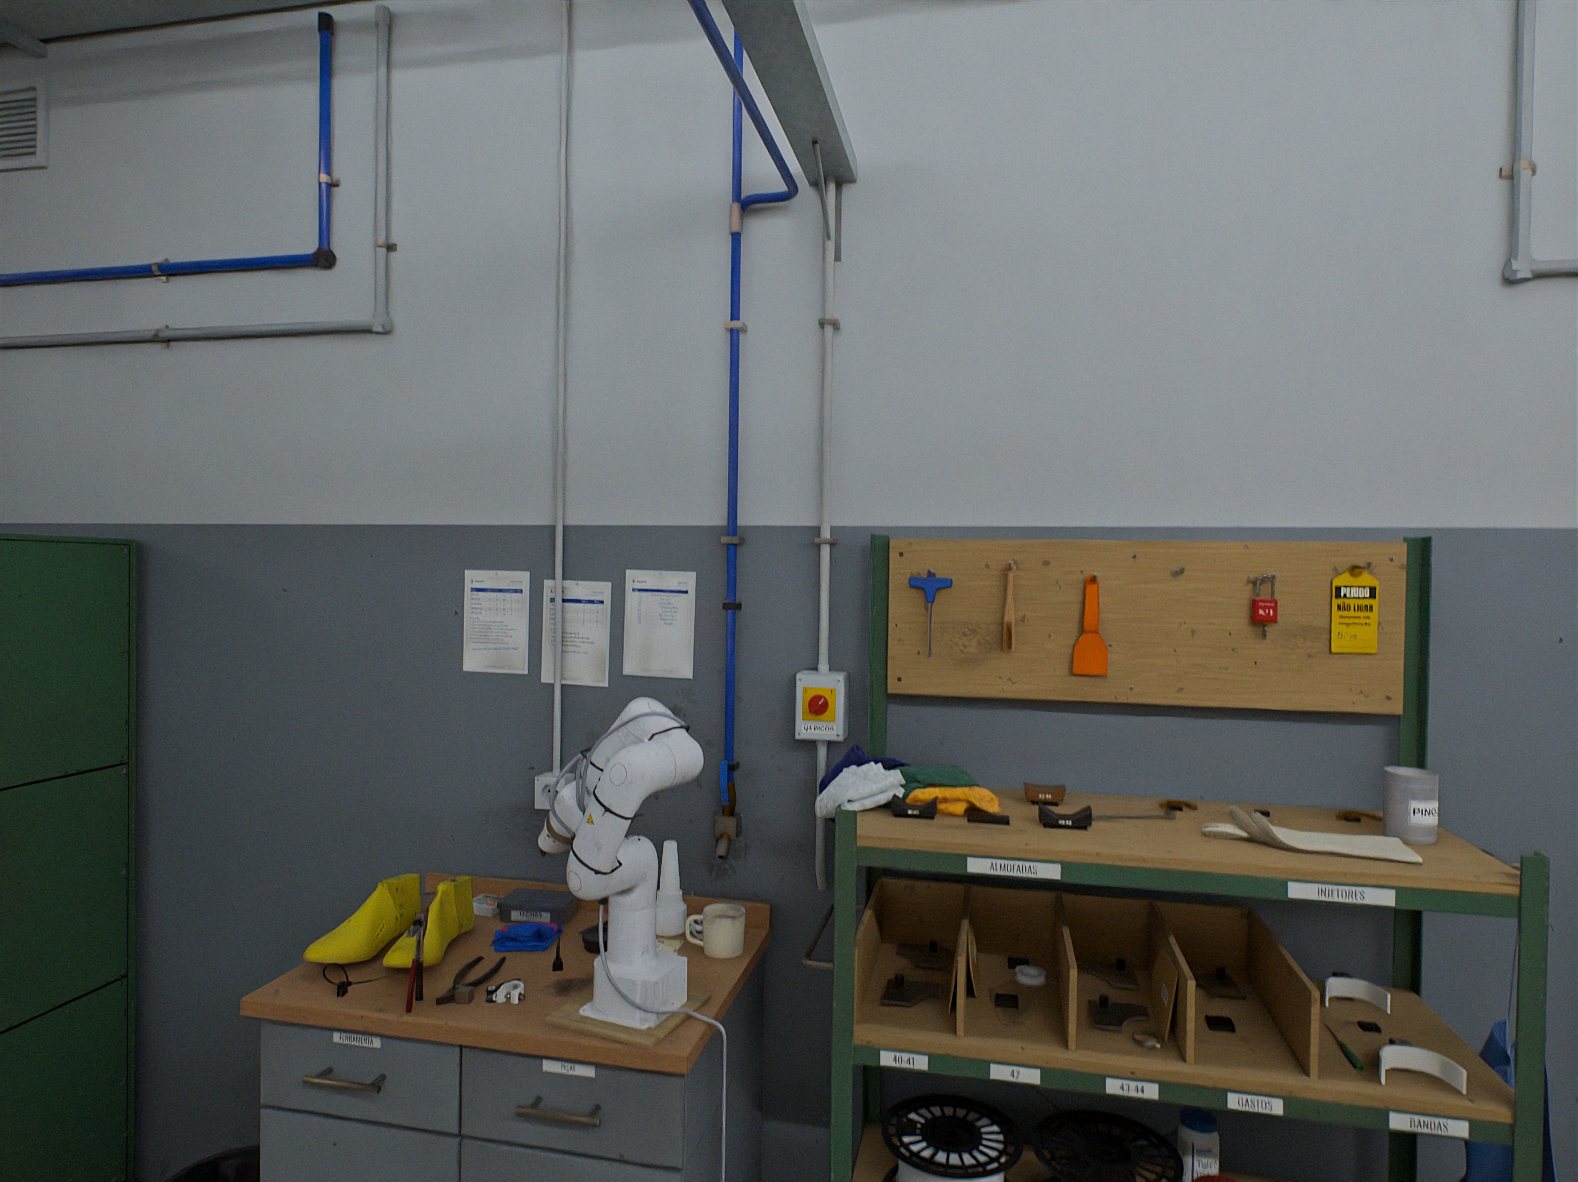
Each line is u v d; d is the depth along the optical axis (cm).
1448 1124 134.2
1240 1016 160.3
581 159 209.6
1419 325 174.6
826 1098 200.1
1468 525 173.2
